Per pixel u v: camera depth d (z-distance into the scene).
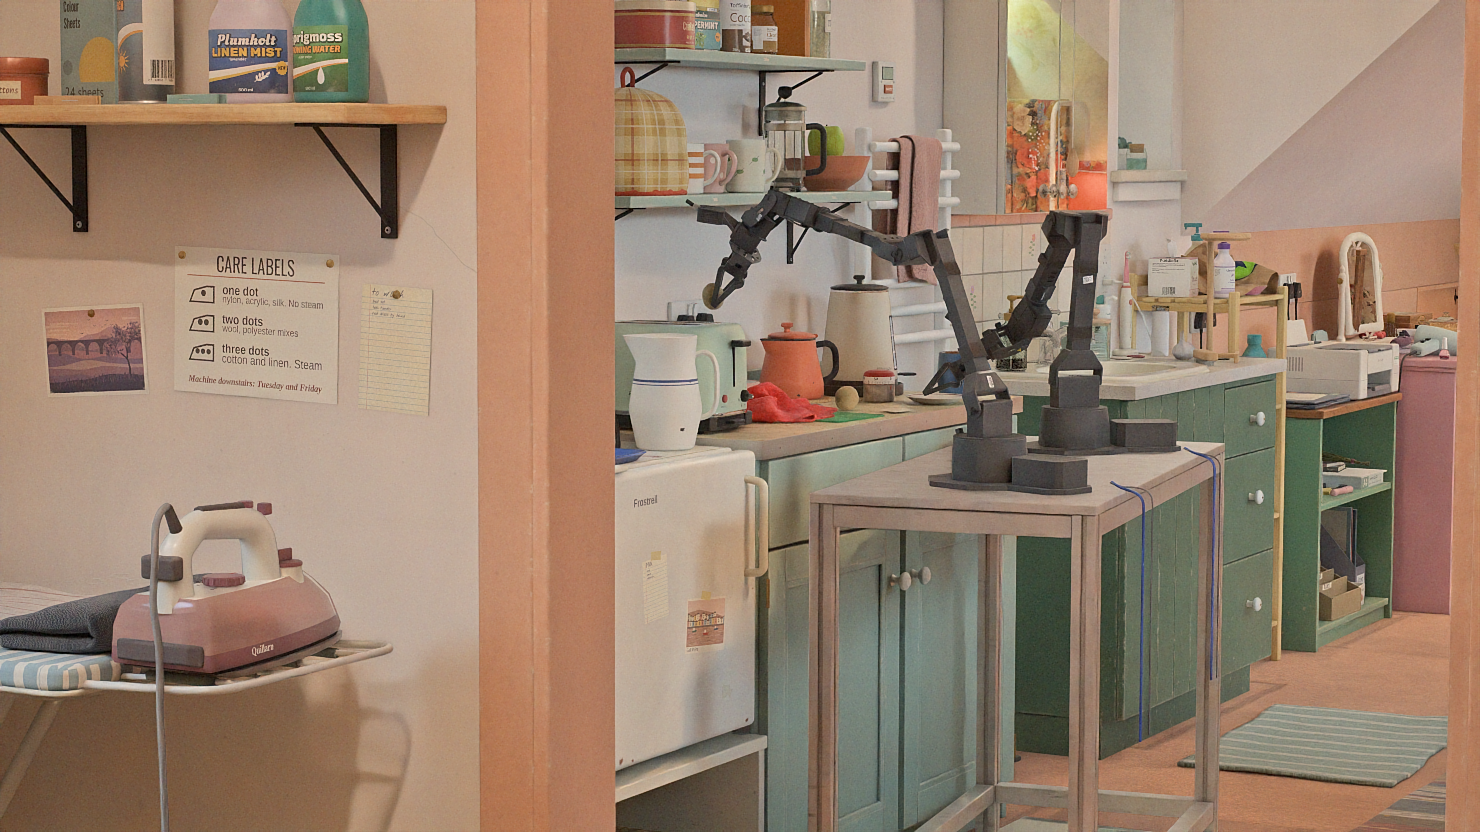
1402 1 7.862
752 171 5.767
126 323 3.178
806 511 5.283
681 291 5.820
